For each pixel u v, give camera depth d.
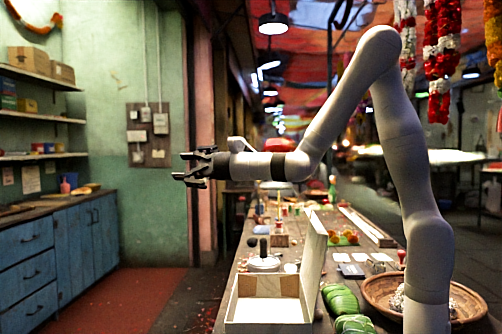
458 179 8.042
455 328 0.879
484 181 4.610
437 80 1.226
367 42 0.719
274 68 7.411
